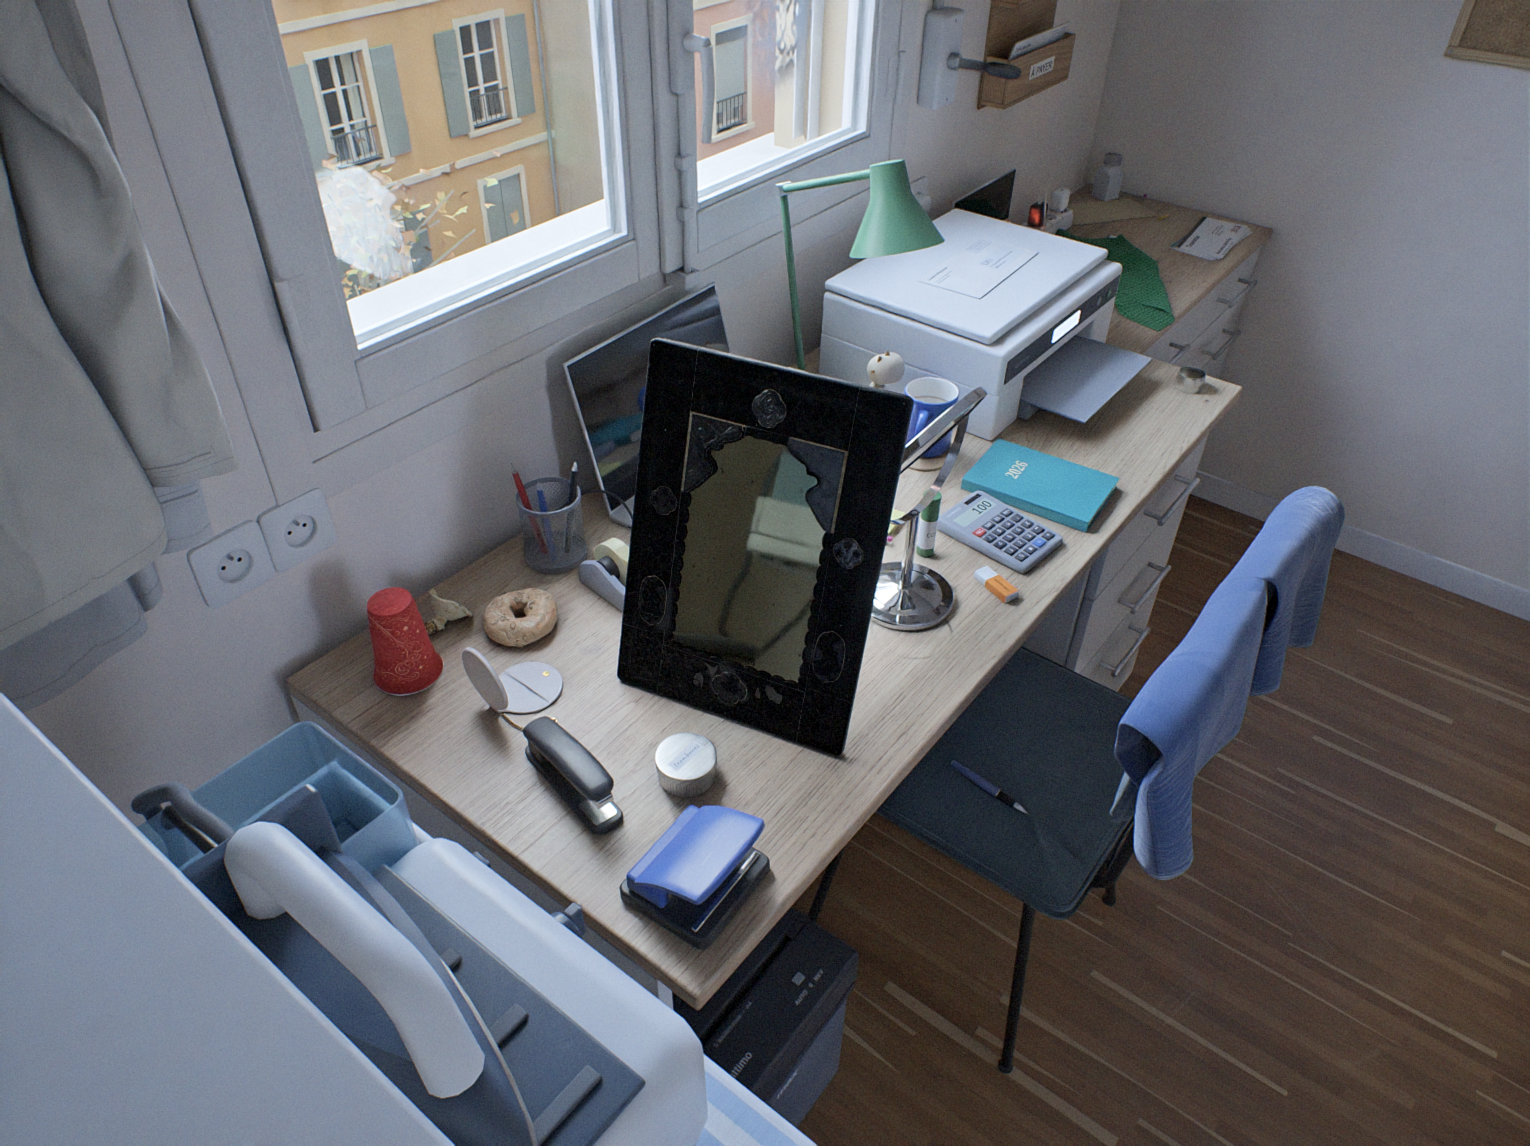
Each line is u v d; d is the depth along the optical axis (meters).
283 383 1.123
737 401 1.085
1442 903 1.897
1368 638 2.427
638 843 1.082
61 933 0.220
